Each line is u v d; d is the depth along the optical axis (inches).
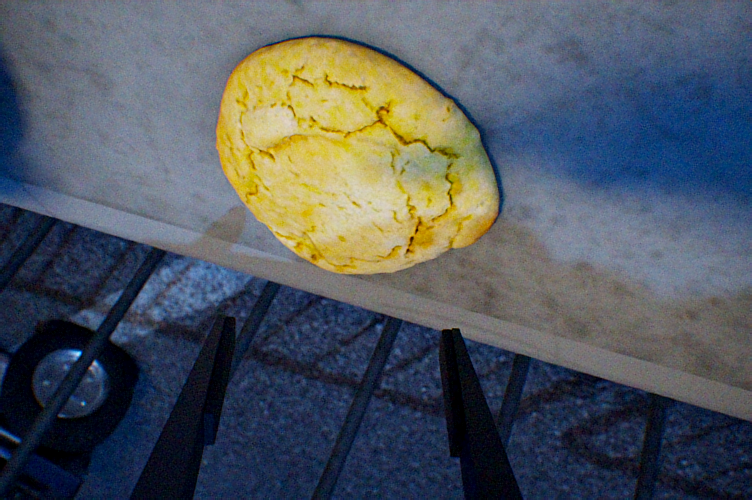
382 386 68.48
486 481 6.09
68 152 12.49
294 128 9.85
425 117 9.51
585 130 9.44
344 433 29.90
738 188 9.34
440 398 67.11
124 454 92.80
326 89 9.52
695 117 8.91
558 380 61.05
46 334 74.49
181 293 68.37
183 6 10.01
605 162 9.65
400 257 10.99
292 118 9.83
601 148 9.54
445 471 74.38
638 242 10.30
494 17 8.85
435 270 11.76
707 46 8.34
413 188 9.93
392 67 9.44
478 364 62.67
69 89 11.57
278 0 9.54
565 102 9.28
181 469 5.96
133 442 90.03
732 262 10.06
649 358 11.63
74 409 73.24
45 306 76.46
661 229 10.06
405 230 10.43
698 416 58.97
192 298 68.37
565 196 10.17
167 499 5.72
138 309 71.98
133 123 11.64
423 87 9.51
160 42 10.50
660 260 10.38
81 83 11.42
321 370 69.65
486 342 12.55
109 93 11.39
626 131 9.29
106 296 72.16
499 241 11.01
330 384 70.65
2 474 28.64
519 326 12.01
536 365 60.67
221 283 65.76
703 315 10.78
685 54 8.47
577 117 9.36
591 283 11.01
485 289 11.71
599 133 9.41
